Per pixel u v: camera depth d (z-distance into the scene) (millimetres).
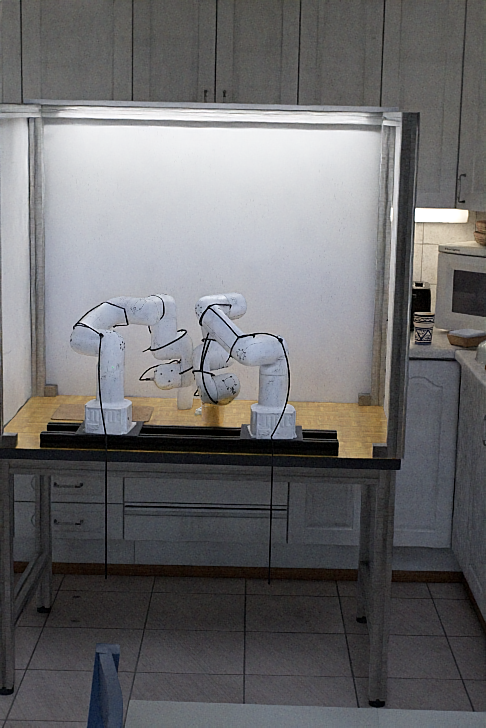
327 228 4216
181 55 4648
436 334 4854
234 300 3721
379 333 4241
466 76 4645
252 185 4194
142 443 3660
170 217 4221
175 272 4257
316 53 4645
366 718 1948
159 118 4117
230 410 4173
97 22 4627
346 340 4282
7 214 3861
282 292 4260
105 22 4627
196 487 4679
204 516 4709
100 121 4170
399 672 4028
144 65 4655
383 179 4135
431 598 4657
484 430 3944
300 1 4629
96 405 3663
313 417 4103
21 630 4287
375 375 4260
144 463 3662
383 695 3778
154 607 4509
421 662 4106
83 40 4639
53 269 4266
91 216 4228
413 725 1935
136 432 3673
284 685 3918
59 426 3763
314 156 4174
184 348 3905
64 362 4323
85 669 3999
